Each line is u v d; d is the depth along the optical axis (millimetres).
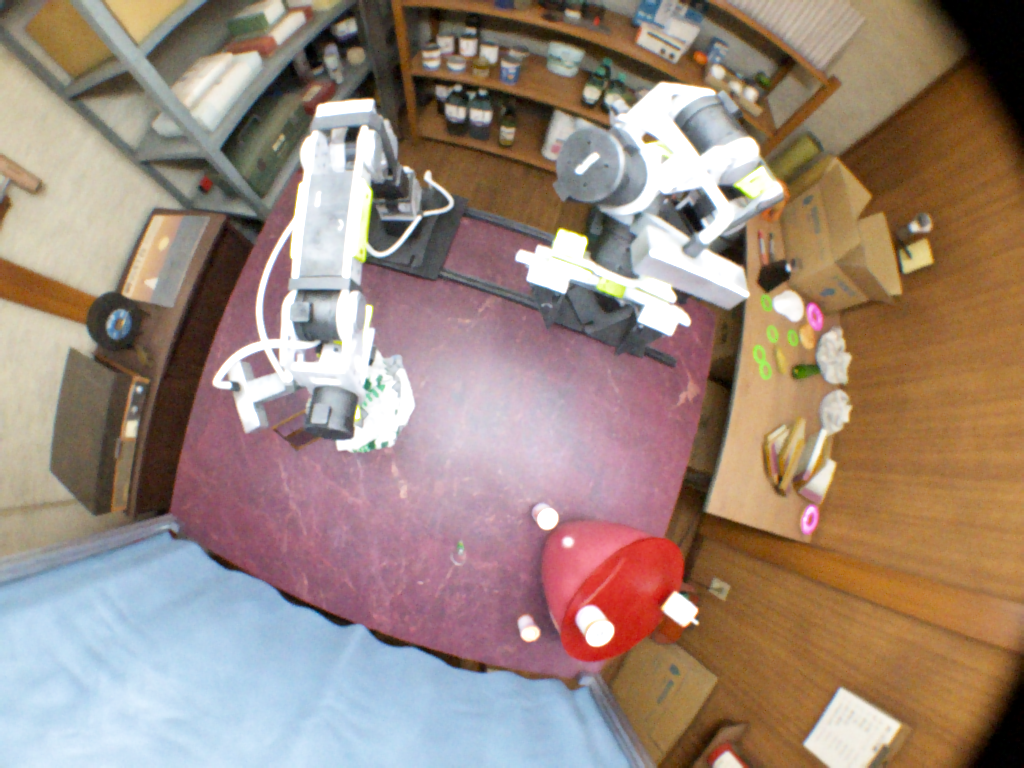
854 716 289
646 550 477
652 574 491
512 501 731
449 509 730
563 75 1163
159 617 433
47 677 160
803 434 776
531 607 715
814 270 728
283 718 380
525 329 753
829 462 768
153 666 318
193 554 683
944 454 333
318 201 313
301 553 723
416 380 747
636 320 347
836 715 354
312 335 344
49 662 184
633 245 206
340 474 735
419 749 408
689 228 412
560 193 248
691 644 1228
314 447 738
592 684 668
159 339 909
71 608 295
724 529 1356
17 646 150
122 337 841
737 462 839
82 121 447
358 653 616
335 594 718
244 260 1176
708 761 644
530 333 753
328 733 382
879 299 574
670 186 209
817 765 290
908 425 505
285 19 664
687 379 746
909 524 420
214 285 1065
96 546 449
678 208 413
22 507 620
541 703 610
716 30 633
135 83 544
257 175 1016
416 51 1302
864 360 747
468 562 723
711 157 172
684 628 1282
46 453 745
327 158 335
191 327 1023
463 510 730
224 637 484
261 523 727
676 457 735
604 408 742
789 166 928
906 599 328
